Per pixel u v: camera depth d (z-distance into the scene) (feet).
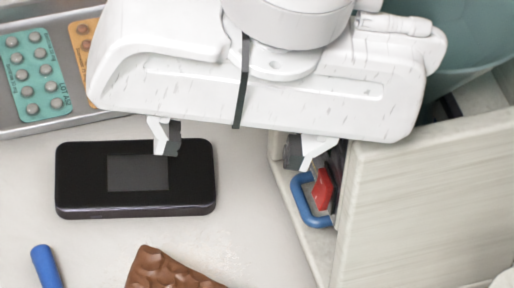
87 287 3.642
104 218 3.763
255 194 3.826
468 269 3.524
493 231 3.410
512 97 3.358
